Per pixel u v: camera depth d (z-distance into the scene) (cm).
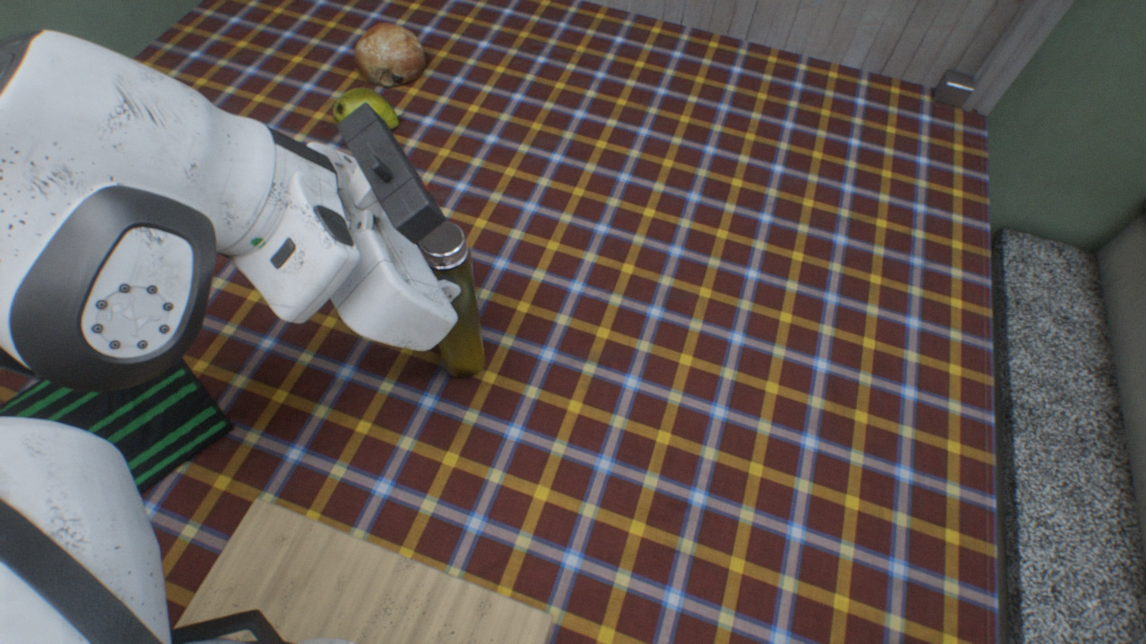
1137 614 90.2
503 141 86.1
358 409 64.0
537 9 103.3
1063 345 114.9
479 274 73.8
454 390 65.6
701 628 54.5
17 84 27.7
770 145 88.2
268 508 57.0
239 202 36.6
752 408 66.1
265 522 56.3
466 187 81.1
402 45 88.1
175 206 33.3
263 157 37.2
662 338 70.2
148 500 58.1
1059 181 118.3
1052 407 107.9
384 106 81.5
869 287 75.5
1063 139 111.6
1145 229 115.9
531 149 85.5
